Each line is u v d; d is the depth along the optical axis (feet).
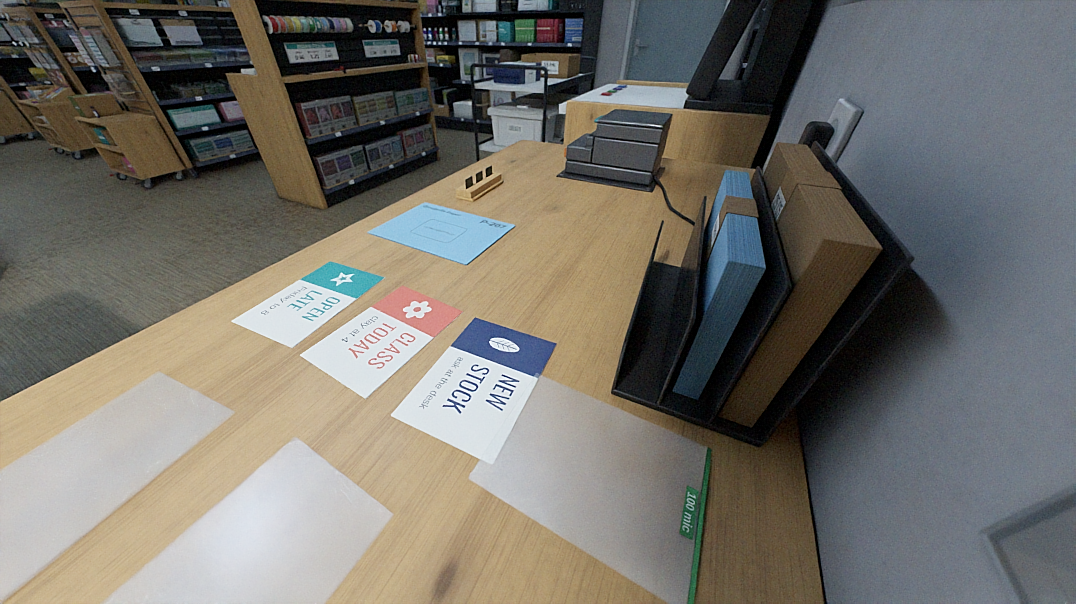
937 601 0.462
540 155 3.002
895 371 0.663
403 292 1.434
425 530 0.754
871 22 1.346
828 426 0.821
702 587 0.676
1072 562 0.346
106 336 5.367
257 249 7.489
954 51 0.784
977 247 0.568
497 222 1.938
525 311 1.340
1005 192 0.549
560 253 1.687
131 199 9.731
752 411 0.884
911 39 0.995
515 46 14.669
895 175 0.865
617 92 4.102
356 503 0.798
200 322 1.294
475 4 14.234
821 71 1.847
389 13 9.536
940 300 0.610
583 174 2.526
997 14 0.686
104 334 5.402
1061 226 0.453
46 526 0.762
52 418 0.975
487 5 13.375
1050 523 0.372
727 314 0.804
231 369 1.114
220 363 1.135
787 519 0.769
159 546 0.732
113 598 0.665
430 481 0.836
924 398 0.580
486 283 1.489
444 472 0.853
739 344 0.839
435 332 1.244
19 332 5.443
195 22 10.751
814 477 0.814
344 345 1.193
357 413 0.985
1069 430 0.382
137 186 10.544
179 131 10.365
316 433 0.937
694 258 1.054
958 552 0.455
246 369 1.114
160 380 1.080
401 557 0.716
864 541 0.613
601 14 12.857
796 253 0.713
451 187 2.397
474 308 1.355
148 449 0.902
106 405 1.008
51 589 0.676
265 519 0.772
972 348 0.523
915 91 0.892
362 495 0.811
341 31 8.239
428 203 2.153
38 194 10.047
